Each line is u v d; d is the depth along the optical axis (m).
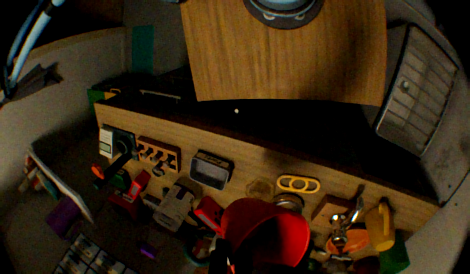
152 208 0.661
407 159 0.587
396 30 0.339
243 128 0.458
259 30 0.331
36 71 0.505
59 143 0.864
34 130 0.624
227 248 0.191
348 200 0.399
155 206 0.613
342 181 0.374
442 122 0.355
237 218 0.208
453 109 0.283
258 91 0.417
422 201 0.321
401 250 0.335
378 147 0.820
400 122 0.620
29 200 0.558
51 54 0.564
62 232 0.449
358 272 0.515
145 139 0.455
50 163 0.807
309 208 0.451
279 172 0.410
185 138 0.428
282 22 0.274
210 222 0.503
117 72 1.227
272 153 0.386
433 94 0.395
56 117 0.786
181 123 0.410
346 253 0.299
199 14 0.335
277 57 0.357
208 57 0.397
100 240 0.590
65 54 0.672
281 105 0.639
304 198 0.435
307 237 0.209
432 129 0.415
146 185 0.604
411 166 0.549
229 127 0.451
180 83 0.674
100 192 0.778
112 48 1.054
